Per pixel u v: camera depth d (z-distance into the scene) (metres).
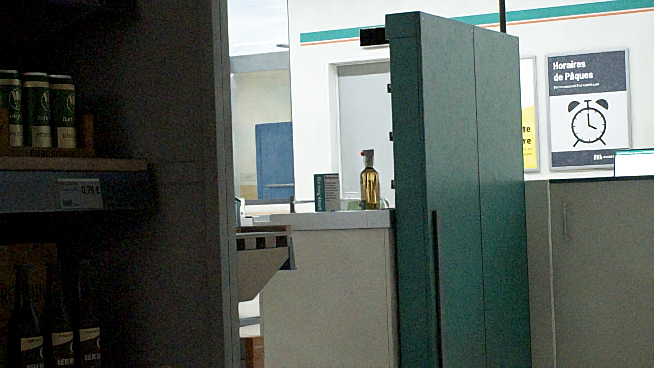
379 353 5.461
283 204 11.715
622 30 10.352
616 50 10.355
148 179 2.701
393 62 5.473
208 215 2.669
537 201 6.444
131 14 2.774
